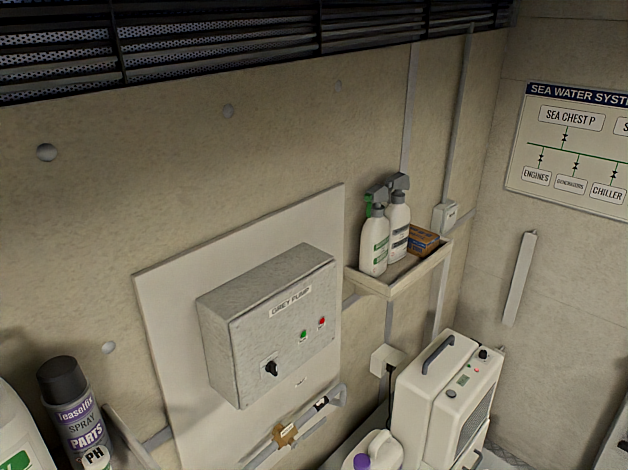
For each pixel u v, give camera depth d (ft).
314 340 3.349
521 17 4.873
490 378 4.220
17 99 1.797
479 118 5.206
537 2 4.719
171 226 2.556
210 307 2.726
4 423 1.697
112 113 2.101
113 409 2.689
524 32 4.907
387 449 4.311
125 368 2.653
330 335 3.502
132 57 2.035
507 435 7.216
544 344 6.154
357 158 3.677
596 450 6.211
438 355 4.404
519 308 6.213
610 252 5.138
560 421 6.436
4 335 2.077
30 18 1.701
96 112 2.046
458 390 4.024
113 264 2.367
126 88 2.016
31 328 2.159
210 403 3.260
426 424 4.127
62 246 2.137
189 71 2.307
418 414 4.129
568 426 6.376
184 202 2.567
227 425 3.503
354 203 3.868
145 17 2.013
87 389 2.187
